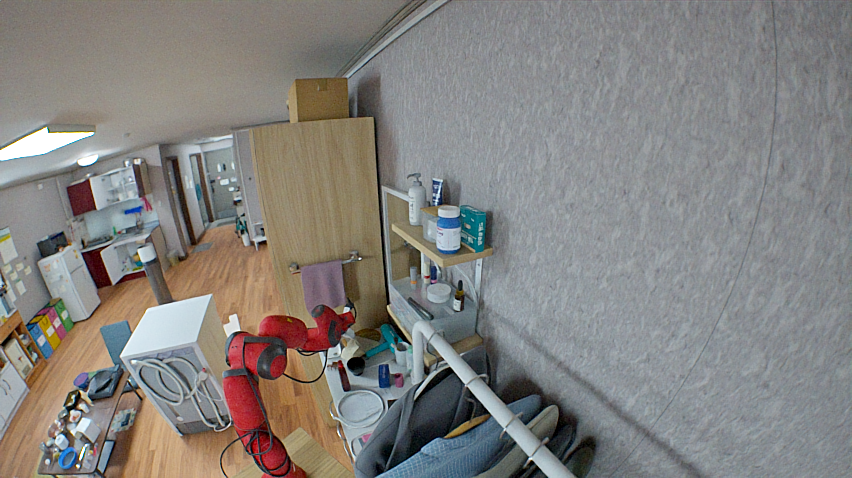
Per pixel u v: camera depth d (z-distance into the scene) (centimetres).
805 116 11.7
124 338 202.4
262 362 68.0
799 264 15.8
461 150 74.6
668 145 29.4
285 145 112.2
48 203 233.7
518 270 64.9
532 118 50.7
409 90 92.7
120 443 131.0
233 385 64.5
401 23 85.8
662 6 21.9
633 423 40.3
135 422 153.8
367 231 145.5
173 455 139.4
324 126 116.8
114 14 33.4
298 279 137.6
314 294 135.7
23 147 65.8
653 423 36.4
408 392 55.3
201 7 50.7
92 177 289.9
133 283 383.3
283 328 80.5
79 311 258.3
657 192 32.8
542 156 51.2
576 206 46.9
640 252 37.3
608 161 39.0
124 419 152.2
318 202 128.7
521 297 65.6
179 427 154.4
